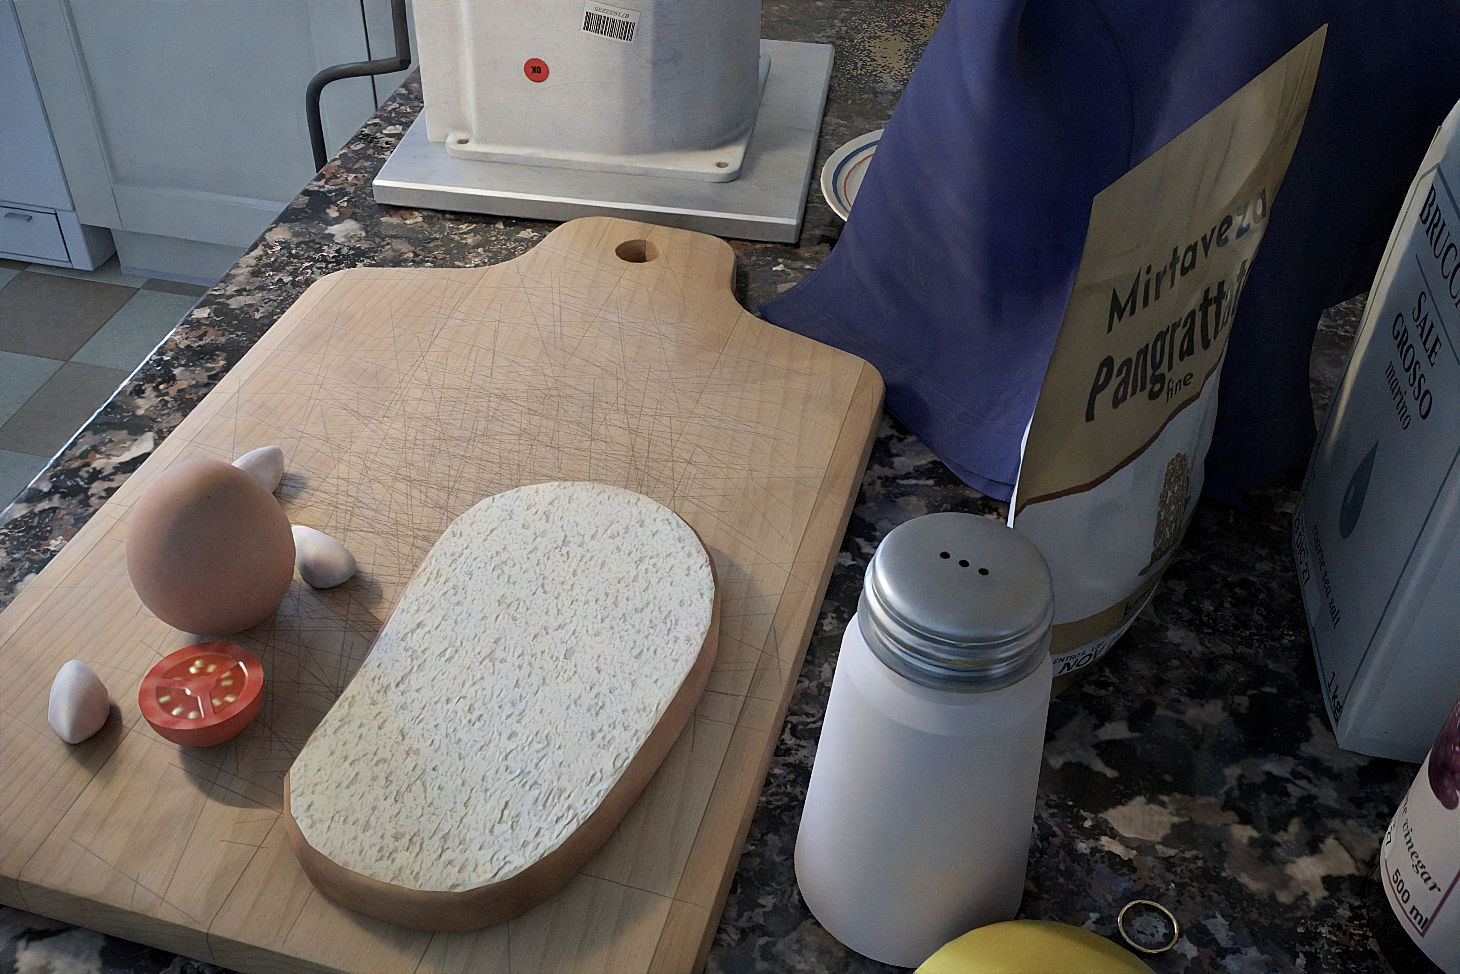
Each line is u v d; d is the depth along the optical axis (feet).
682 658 1.234
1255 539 1.526
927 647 0.929
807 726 1.312
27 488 1.536
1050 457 1.127
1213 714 1.337
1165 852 1.217
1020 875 1.105
